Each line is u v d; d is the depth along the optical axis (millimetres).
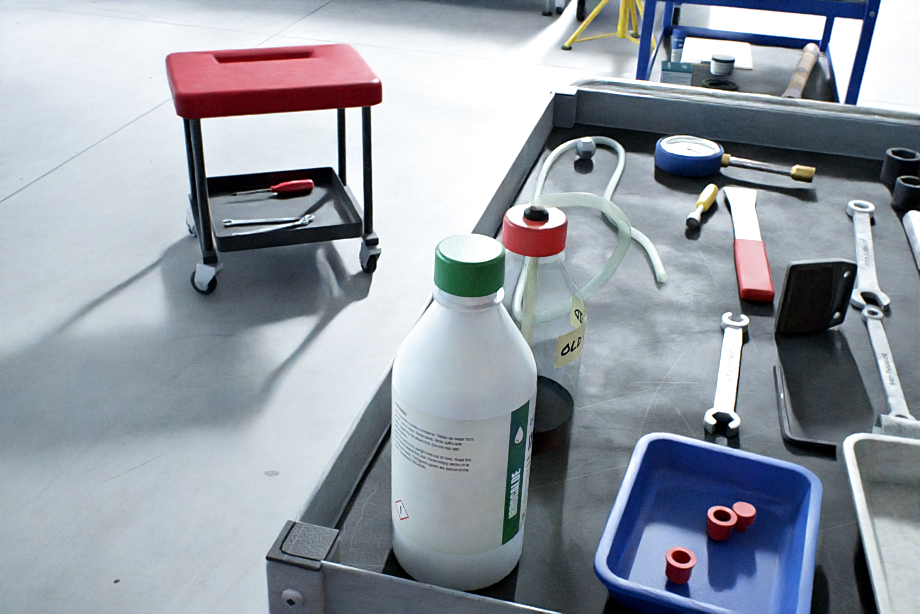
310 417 1815
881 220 968
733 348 745
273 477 1668
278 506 1607
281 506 1608
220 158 2856
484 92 3453
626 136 1143
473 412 473
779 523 587
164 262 2305
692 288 836
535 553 561
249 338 2037
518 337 490
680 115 1143
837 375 729
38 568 1473
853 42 4197
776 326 774
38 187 2639
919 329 791
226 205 2342
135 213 2524
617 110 1159
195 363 1952
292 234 2167
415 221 2542
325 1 4480
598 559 522
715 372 727
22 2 4276
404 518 522
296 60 2183
